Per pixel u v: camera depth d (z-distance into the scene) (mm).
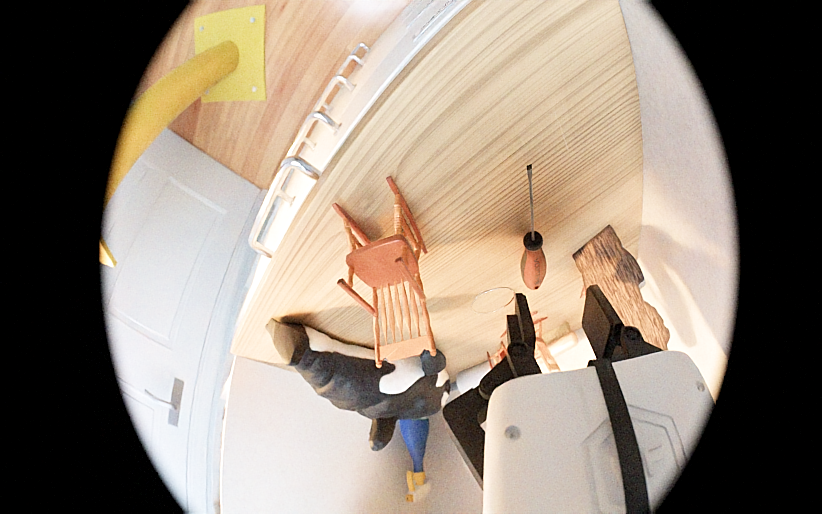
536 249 186
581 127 130
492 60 102
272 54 670
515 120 128
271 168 1036
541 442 59
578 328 453
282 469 340
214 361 626
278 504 295
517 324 134
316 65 747
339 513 368
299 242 183
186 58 526
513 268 244
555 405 67
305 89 806
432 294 264
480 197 171
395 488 496
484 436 85
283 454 358
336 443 455
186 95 407
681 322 167
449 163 148
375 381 325
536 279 215
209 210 822
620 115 120
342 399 308
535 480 50
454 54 100
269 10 543
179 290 615
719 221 69
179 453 386
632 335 93
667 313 207
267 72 714
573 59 98
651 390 54
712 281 91
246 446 312
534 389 75
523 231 203
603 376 67
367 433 526
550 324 396
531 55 99
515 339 125
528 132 134
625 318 171
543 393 73
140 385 365
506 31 91
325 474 398
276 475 325
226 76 657
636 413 51
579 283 293
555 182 164
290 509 305
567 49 94
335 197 157
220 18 478
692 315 136
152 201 585
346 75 799
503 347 407
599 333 116
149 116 283
